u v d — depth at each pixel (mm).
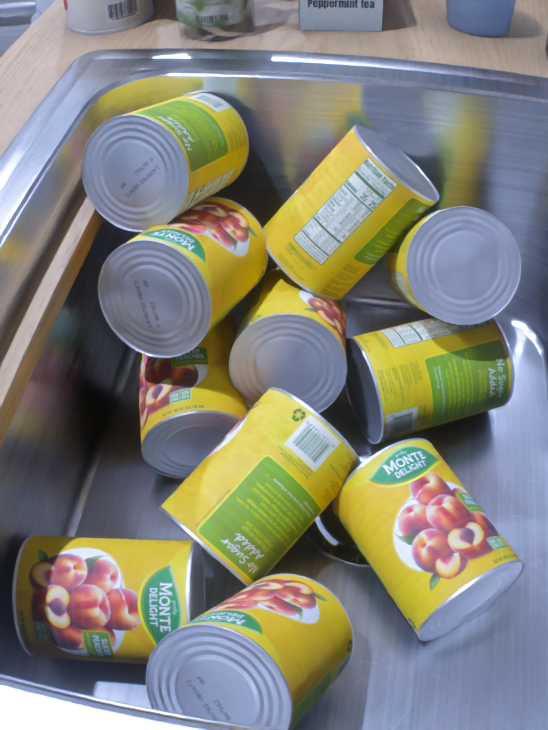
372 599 475
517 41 565
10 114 497
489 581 421
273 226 531
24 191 429
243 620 351
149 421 495
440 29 574
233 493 436
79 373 521
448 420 536
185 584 404
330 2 549
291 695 328
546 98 496
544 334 613
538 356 608
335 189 496
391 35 563
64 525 504
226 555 427
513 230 577
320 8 553
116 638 400
